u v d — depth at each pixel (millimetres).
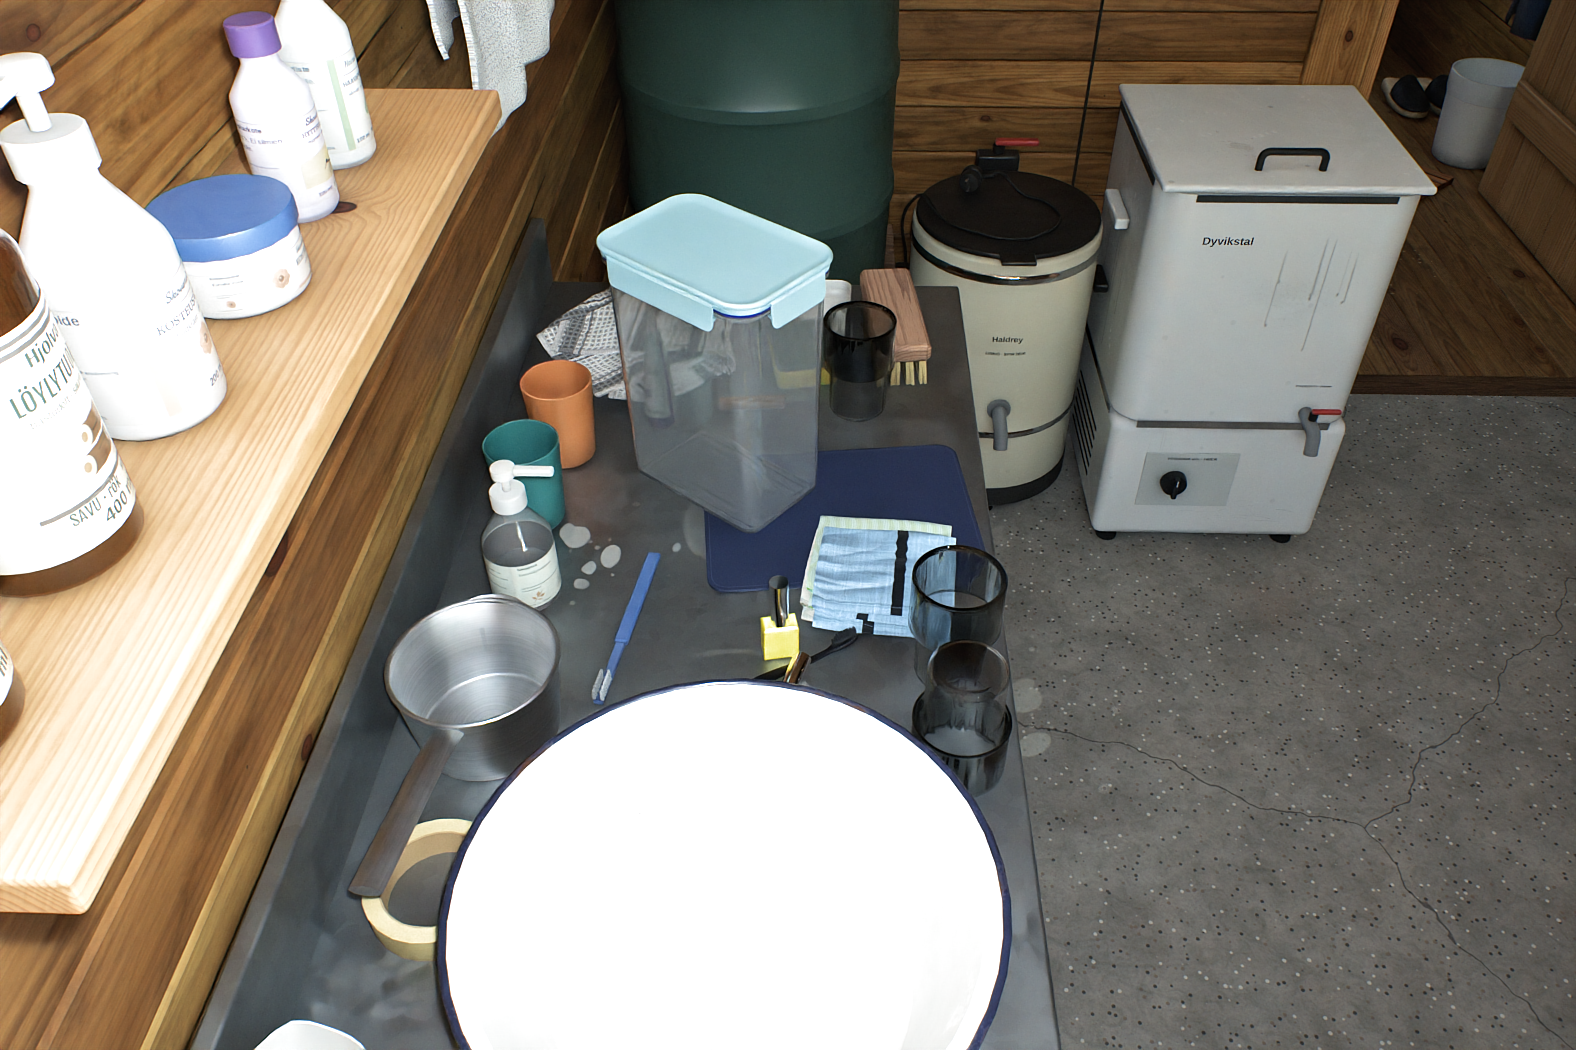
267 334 617
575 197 1838
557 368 1306
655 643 1123
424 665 1044
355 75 736
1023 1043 839
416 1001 864
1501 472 2596
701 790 955
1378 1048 1662
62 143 474
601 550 1219
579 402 1263
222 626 477
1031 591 2333
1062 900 1835
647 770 935
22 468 437
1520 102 3308
